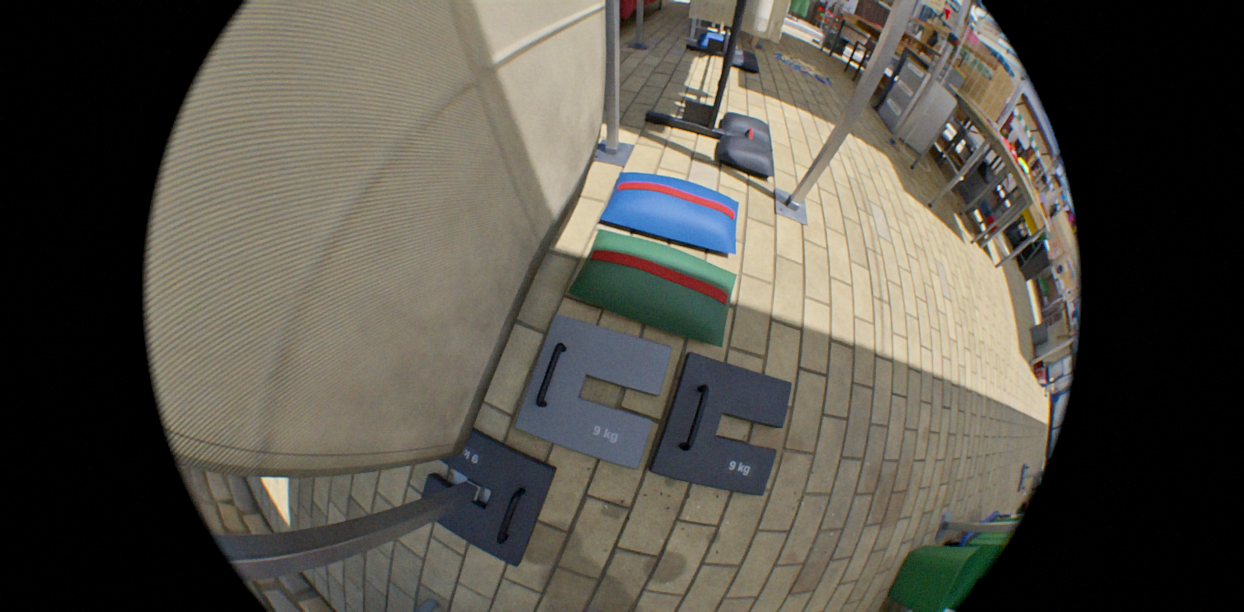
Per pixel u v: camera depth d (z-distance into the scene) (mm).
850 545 333
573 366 543
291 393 104
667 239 700
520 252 460
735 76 1173
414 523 232
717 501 447
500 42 216
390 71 123
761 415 490
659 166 815
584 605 344
